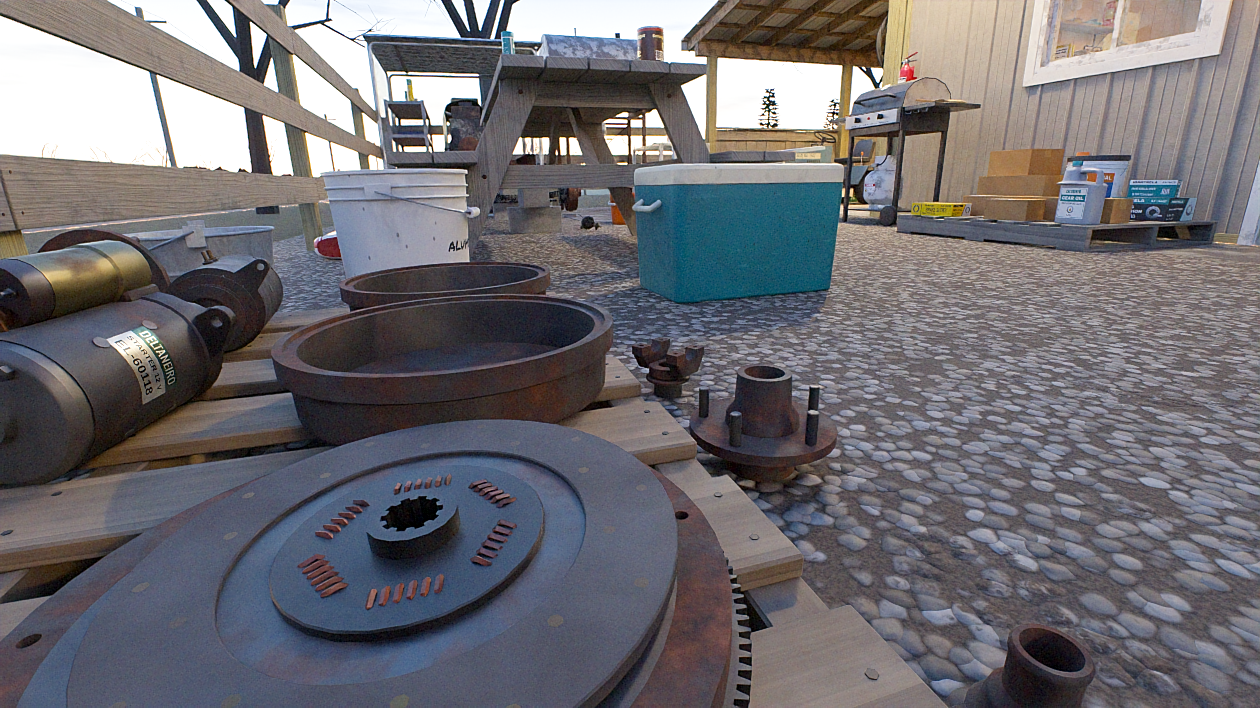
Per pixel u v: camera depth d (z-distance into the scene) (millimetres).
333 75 3948
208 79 1849
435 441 352
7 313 394
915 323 1293
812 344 1140
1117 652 379
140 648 199
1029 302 1496
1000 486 596
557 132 2954
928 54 4576
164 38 1572
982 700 324
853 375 952
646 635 203
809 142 9414
